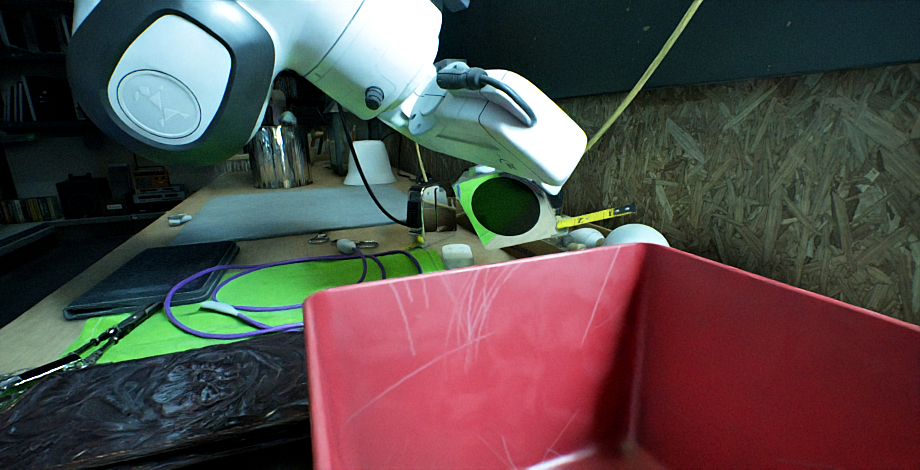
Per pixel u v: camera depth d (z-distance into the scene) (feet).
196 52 0.684
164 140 0.762
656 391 0.624
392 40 0.785
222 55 0.697
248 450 0.620
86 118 12.578
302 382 0.706
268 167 3.535
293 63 0.809
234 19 0.687
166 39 0.663
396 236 1.973
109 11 0.649
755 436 0.489
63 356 0.943
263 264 1.573
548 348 0.595
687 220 1.354
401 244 1.840
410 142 4.409
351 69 0.798
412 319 0.513
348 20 0.743
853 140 0.930
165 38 0.662
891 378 0.373
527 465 0.618
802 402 0.441
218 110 0.742
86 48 0.668
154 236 2.083
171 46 0.670
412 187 1.746
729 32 1.095
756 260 1.161
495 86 0.717
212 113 0.744
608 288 0.615
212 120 0.751
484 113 0.773
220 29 0.677
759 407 0.483
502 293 0.552
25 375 0.850
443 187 1.817
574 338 0.609
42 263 10.564
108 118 0.718
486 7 2.338
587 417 0.646
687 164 1.330
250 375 0.739
